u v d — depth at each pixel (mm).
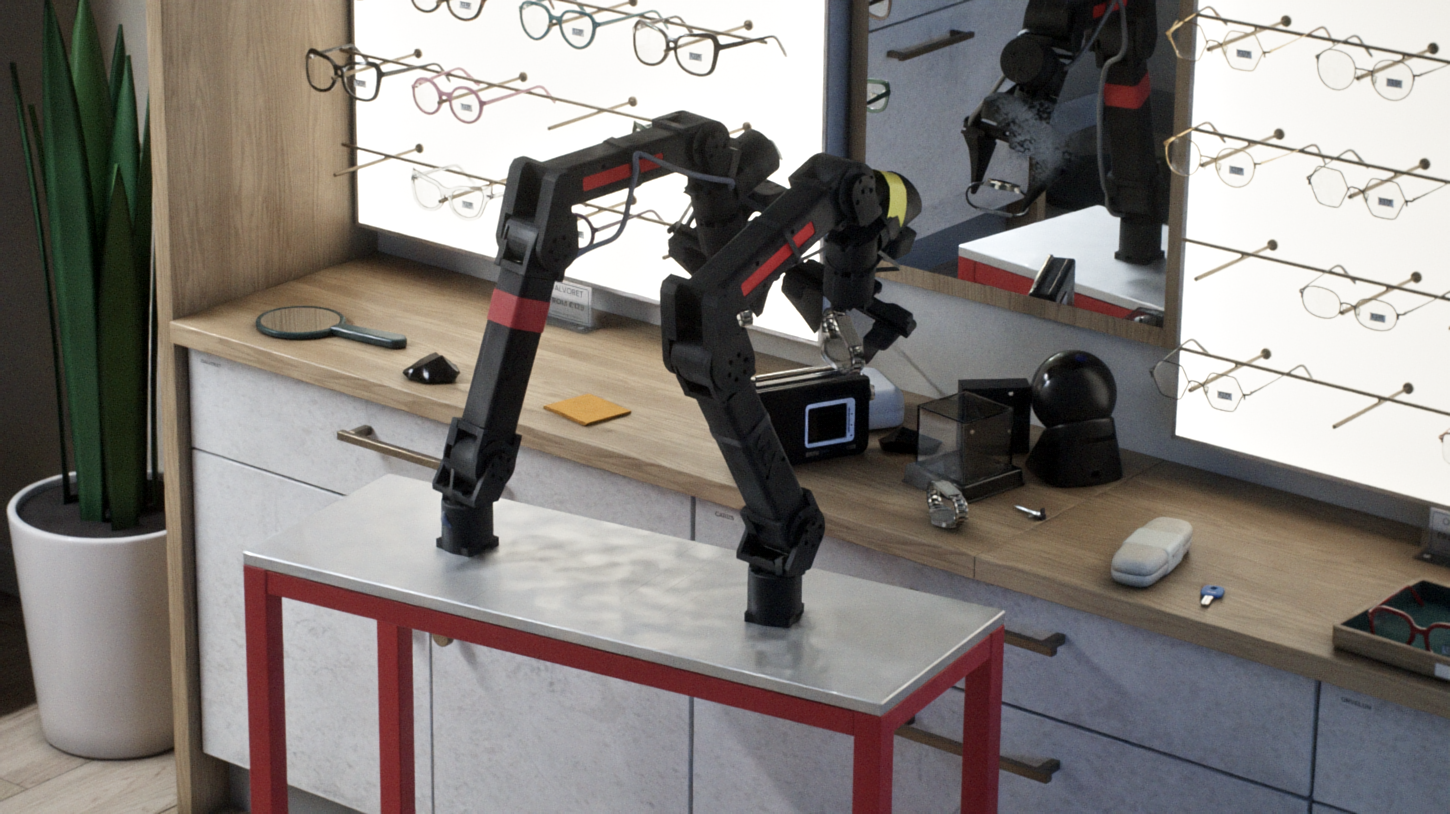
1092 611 4564
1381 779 4412
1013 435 4995
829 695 4316
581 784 5200
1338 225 4651
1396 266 4617
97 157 5760
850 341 4558
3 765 5856
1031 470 4904
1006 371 5076
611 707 5129
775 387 4883
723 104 5185
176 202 5381
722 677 4381
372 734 5428
